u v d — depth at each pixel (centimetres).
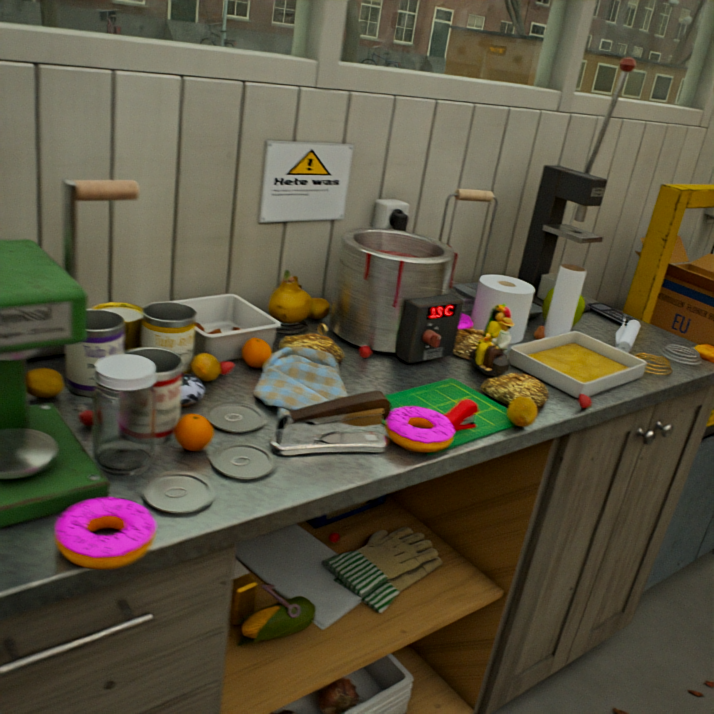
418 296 139.1
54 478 87.8
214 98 130.6
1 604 74.4
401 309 139.3
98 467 91.5
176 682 99.3
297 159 145.7
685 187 184.2
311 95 142.3
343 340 147.7
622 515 169.3
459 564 160.5
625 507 168.5
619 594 191.5
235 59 130.4
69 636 84.8
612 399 140.4
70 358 110.9
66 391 113.2
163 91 124.5
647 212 232.5
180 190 133.7
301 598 136.0
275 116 139.4
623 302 245.6
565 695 189.3
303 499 96.6
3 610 74.9
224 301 144.2
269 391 118.7
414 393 129.6
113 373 90.1
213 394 119.2
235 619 134.1
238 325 144.4
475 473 156.6
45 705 86.8
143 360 94.6
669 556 214.7
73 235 86.3
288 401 116.7
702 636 216.9
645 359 162.9
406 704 163.3
